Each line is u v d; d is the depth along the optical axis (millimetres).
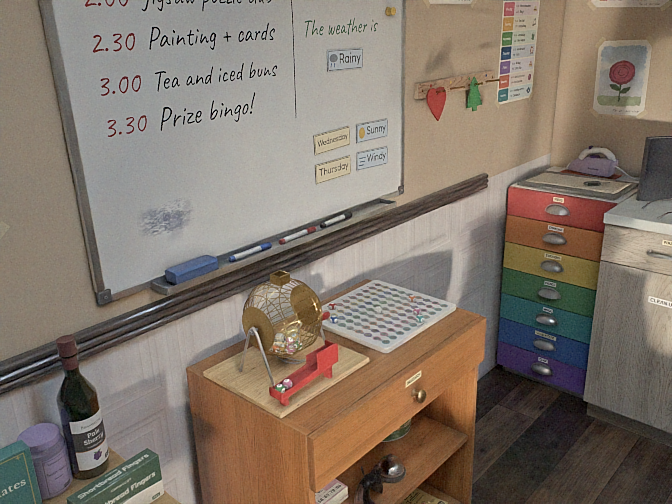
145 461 1190
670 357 2292
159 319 1489
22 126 1185
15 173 1193
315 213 1820
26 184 1212
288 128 1668
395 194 2088
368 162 1945
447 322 1742
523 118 2687
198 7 1391
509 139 2635
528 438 2522
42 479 1213
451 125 2280
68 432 1245
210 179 1515
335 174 1843
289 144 1683
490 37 2347
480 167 2505
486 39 2329
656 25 2539
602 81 2731
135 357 1482
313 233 1735
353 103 1839
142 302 1463
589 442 2491
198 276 1481
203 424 1579
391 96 1964
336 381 1471
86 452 1263
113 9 1252
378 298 1866
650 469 2343
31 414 1322
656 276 2242
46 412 1346
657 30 2542
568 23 2758
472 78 2282
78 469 1275
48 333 1310
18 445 1156
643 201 2394
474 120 2392
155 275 1458
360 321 1732
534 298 2722
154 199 1412
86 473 1279
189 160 1458
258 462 1453
